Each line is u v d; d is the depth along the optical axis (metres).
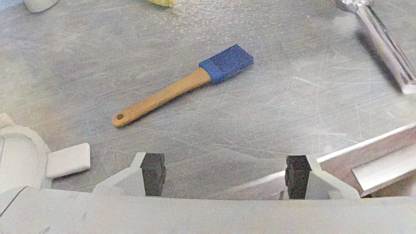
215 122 0.308
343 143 0.271
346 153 0.267
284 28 0.396
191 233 0.094
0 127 0.326
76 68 0.401
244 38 0.392
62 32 0.473
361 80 0.319
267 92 0.325
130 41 0.423
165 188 0.267
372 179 0.346
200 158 0.283
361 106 0.296
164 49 0.399
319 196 0.134
